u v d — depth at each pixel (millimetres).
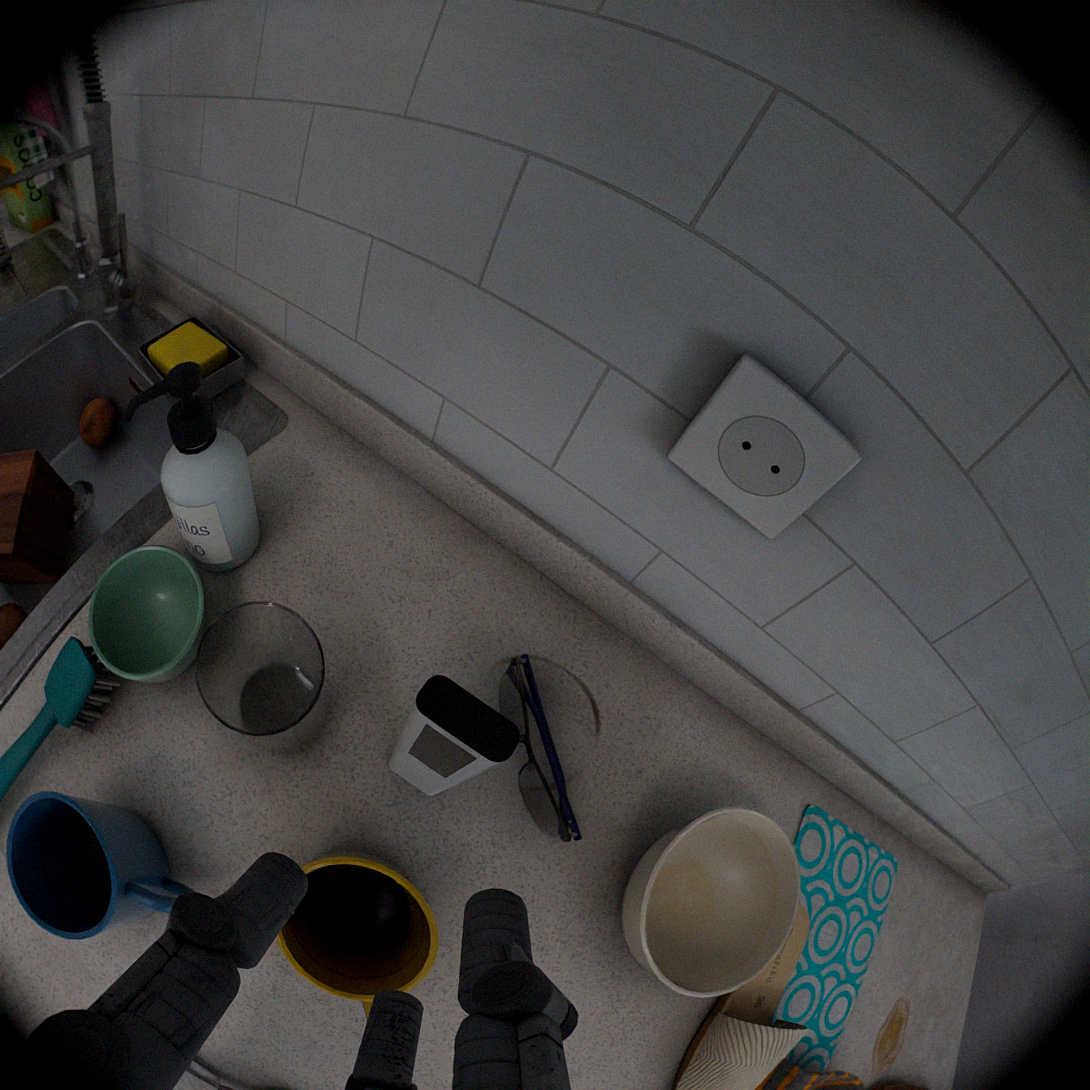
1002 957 463
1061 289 93
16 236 399
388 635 353
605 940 280
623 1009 248
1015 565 192
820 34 82
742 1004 251
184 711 265
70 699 196
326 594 351
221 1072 127
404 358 348
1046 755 234
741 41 102
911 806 377
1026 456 155
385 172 236
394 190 245
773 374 214
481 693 355
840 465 220
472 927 86
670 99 144
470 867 285
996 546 196
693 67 124
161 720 253
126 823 175
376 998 95
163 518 320
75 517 435
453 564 403
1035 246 90
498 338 298
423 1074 180
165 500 329
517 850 302
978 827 340
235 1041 148
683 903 306
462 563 407
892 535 241
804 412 214
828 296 180
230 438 271
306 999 190
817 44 87
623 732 377
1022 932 451
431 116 195
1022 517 174
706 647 385
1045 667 204
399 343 339
